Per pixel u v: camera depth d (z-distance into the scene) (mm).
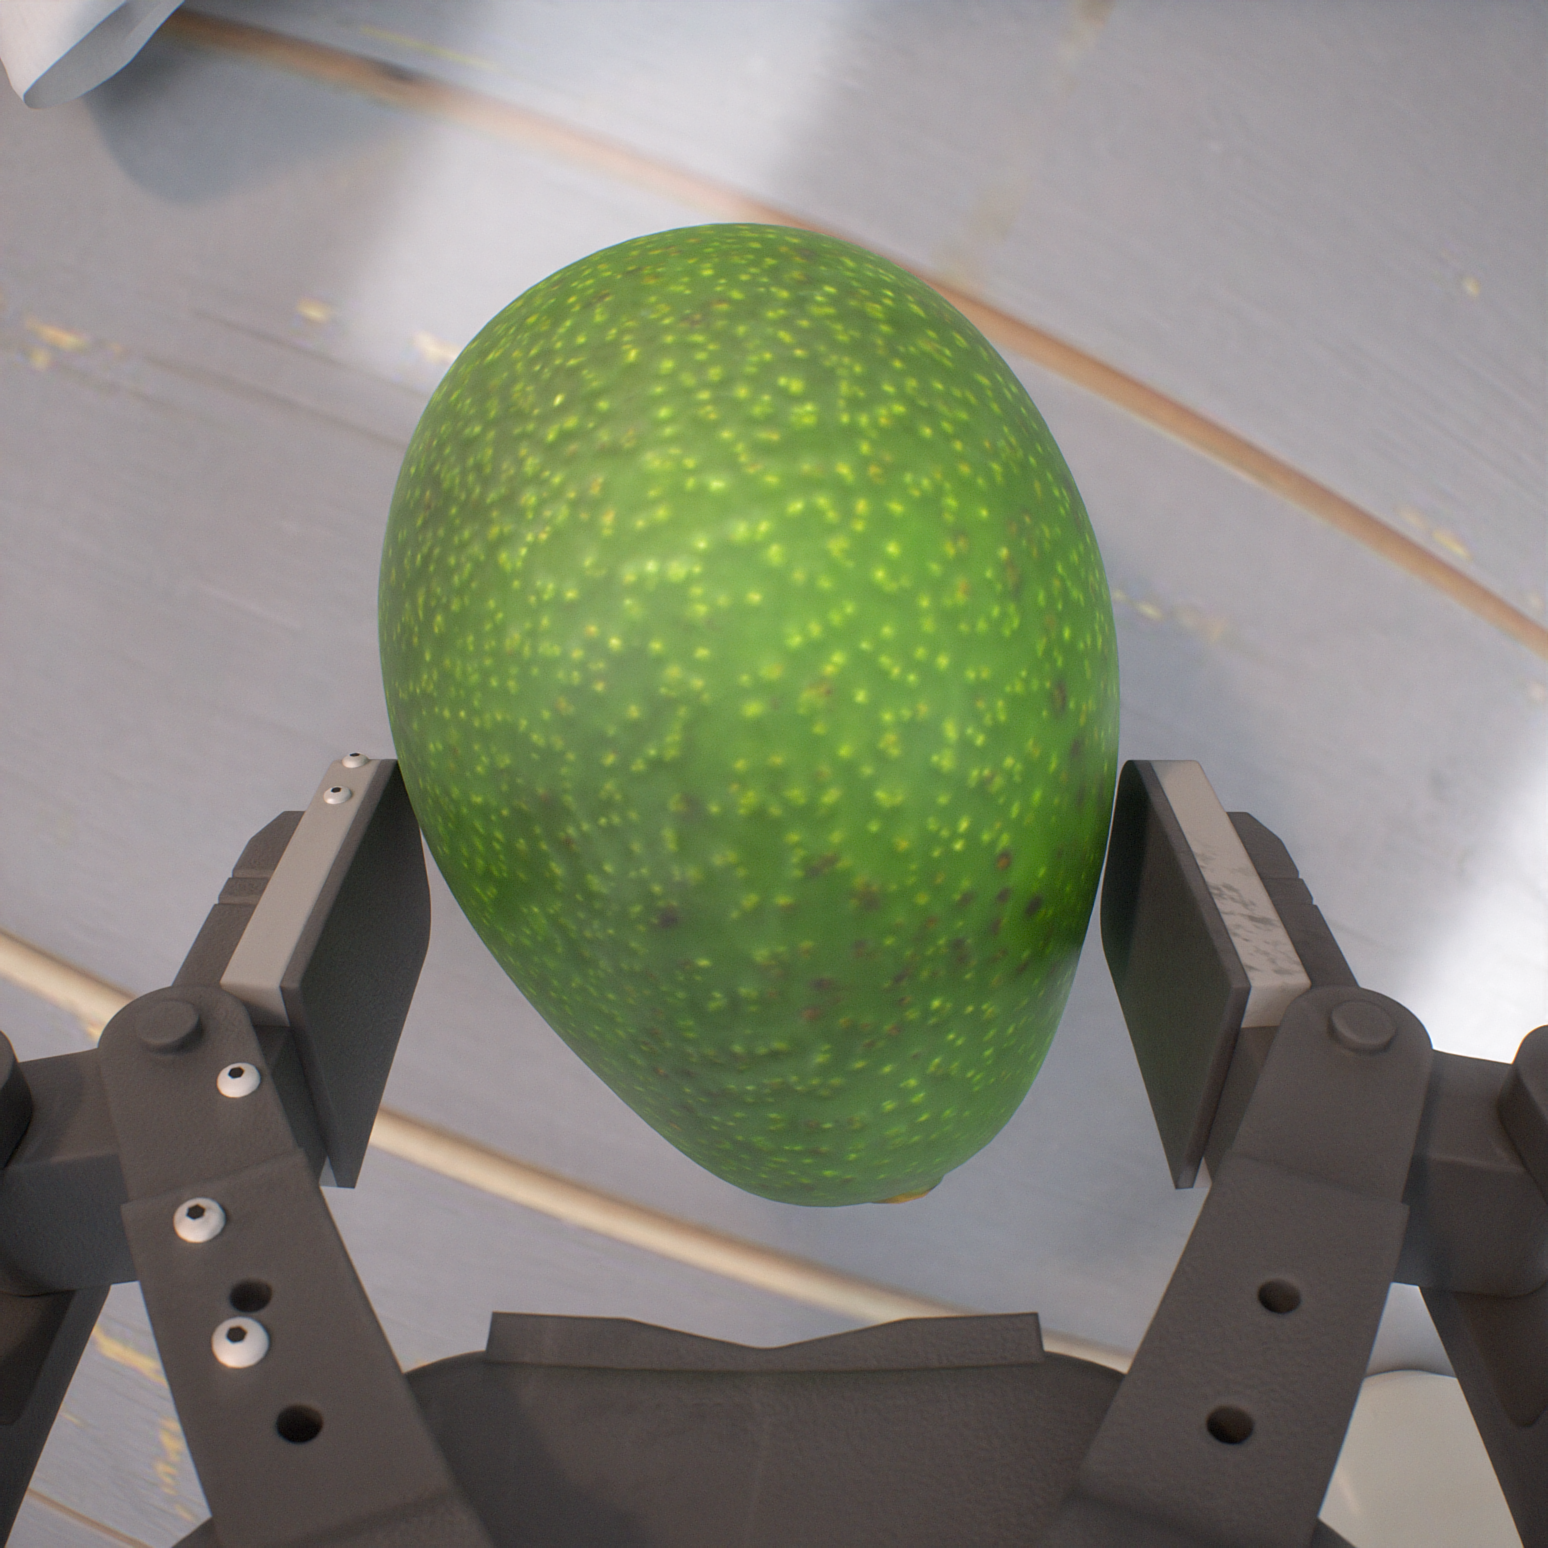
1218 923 101
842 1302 192
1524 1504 73
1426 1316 199
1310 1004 91
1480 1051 183
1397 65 140
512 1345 69
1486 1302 88
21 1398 79
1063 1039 179
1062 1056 180
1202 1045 101
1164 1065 111
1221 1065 99
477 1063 178
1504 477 156
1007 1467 61
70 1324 88
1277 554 160
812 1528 58
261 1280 64
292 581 158
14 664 160
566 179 145
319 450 153
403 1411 57
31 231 143
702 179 145
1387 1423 185
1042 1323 194
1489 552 160
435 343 150
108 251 144
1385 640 163
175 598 158
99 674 161
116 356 149
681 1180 184
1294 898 111
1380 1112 81
